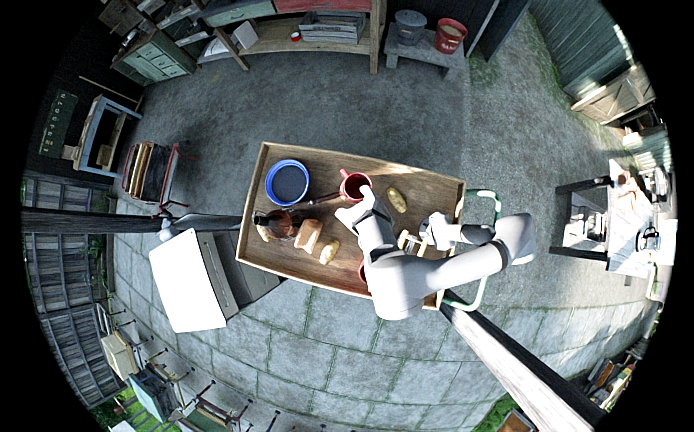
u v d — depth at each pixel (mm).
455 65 1298
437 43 1252
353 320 1492
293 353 1514
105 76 1117
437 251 709
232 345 1566
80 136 1068
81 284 1299
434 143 1517
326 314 1513
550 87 1422
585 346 1149
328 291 1523
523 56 1472
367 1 828
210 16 894
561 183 1374
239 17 945
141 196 1160
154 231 1187
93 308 1453
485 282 592
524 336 1322
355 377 1453
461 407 1322
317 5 900
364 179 631
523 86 1461
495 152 1465
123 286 1772
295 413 1467
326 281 733
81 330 1036
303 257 751
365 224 387
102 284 1779
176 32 1199
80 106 891
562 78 1329
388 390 1417
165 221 741
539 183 1405
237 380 1540
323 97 1622
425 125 1532
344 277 733
